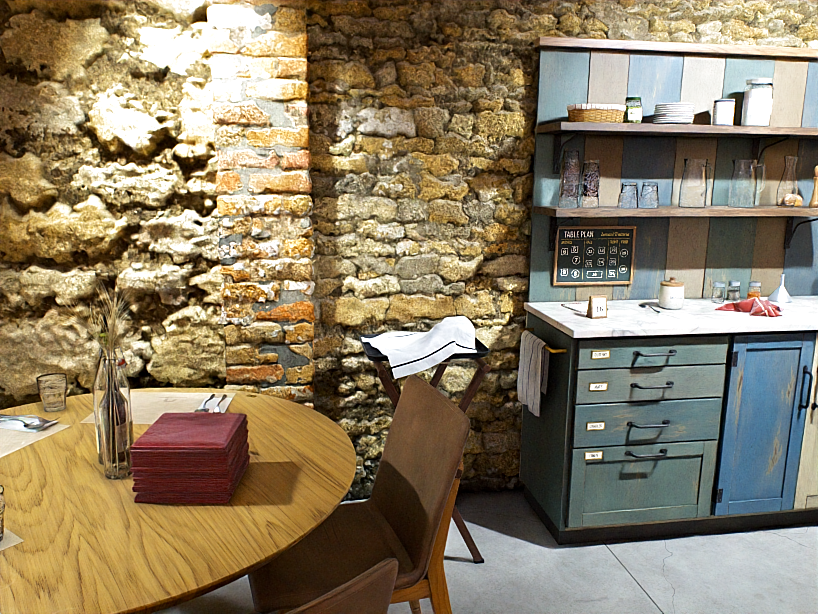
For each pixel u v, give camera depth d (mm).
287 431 1837
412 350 2456
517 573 2486
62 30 2457
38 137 2535
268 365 2708
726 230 2971
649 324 2493
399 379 2934
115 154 2589
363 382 2901
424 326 2902
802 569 2528
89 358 2681
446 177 2795
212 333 2761
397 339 2637
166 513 1395
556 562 2558
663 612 2274
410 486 1865
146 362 2765
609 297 2941
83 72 2525
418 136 2741
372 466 2982
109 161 2594
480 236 2867
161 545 1276
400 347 2553
